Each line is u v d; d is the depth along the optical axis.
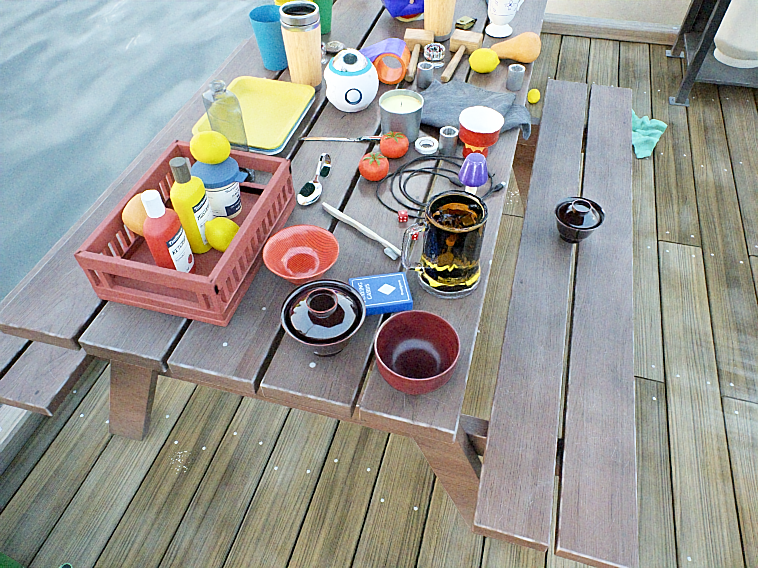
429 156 1.160
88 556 1.358
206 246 0.964
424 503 1.428
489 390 1.638
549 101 1.832
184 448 1.530
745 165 2.303
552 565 1.335
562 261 1.373
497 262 1.969
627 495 1.005
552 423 1.095
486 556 1.349
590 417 1.103
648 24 2.947
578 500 0.999
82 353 1.209
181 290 0.916
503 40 1.487
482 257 0.979
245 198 1.064
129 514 1.420
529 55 1.369
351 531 1.386
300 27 1.205
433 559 1.345
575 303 1.288
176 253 0.874
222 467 1.494
